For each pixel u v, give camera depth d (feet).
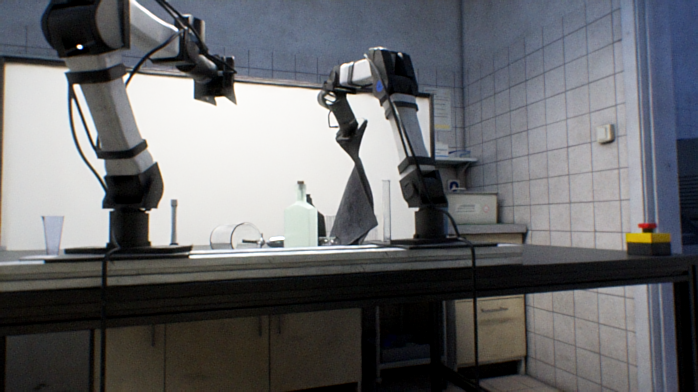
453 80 10.901
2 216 5.632
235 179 6.585
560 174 8.011
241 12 9.367
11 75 5.745
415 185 3.105
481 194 9.125
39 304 2.098
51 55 8.188
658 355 6.381
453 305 8.338
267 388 7.115
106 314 2.240
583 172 7.536
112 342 6.455
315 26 9.872
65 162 5.889
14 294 2.068
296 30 9.728
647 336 6.398
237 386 6.971
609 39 7.068
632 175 6.628
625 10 6.747
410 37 10.615
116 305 2.231
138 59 8.656
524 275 3.005
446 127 10.750
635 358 6.627
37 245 5.737
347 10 10.137
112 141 2.374
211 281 2.387
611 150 7.025
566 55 7.891
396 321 10.078
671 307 6.513
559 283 3.168
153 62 2.952
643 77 6.584
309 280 2.522
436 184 3.150
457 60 10.999
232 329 6.994
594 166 7.325
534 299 8.614
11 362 6.045
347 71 3.949
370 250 2.702
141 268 2.283
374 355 8.142
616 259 3.320
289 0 9.714
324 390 7.673
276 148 6.808
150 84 6.278
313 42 9.837
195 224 6.371
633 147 6.615
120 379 6.462
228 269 2.442
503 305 8.611
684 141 11.543
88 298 2.164
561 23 8.001
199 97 3.597
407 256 2.770
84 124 2.356
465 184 10.895
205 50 3.107
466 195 9.018
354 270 2.653
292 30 9.699
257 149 6.714
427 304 9.249
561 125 7.994
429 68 10.725
